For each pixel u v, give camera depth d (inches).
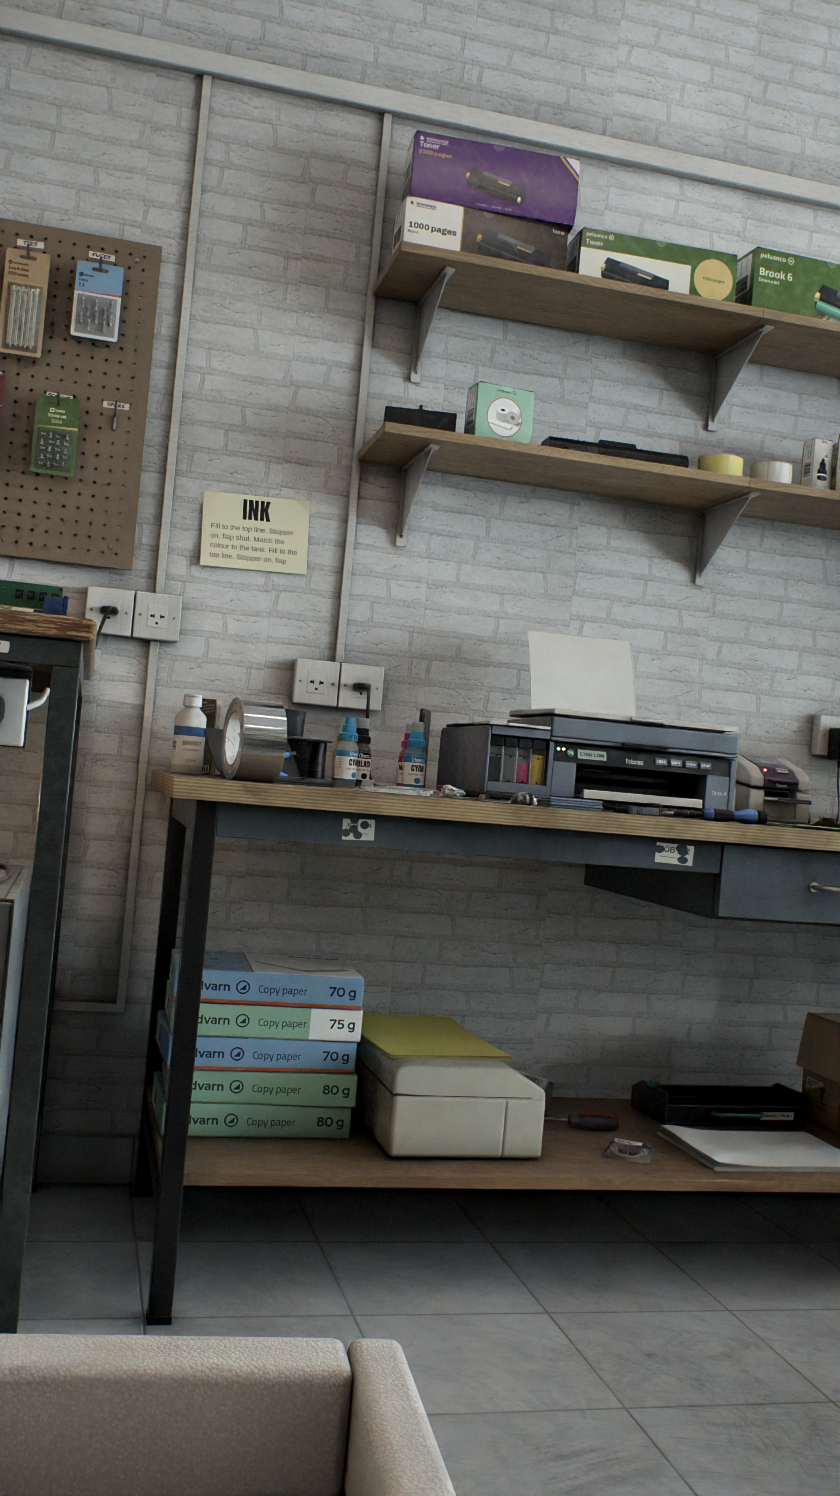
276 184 99.38
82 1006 95.18
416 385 101.89
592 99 105.55
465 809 75.60
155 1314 72.57
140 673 96.72
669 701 106.79
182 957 73.07
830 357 105.43
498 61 103.68
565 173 98.22
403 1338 73.70
